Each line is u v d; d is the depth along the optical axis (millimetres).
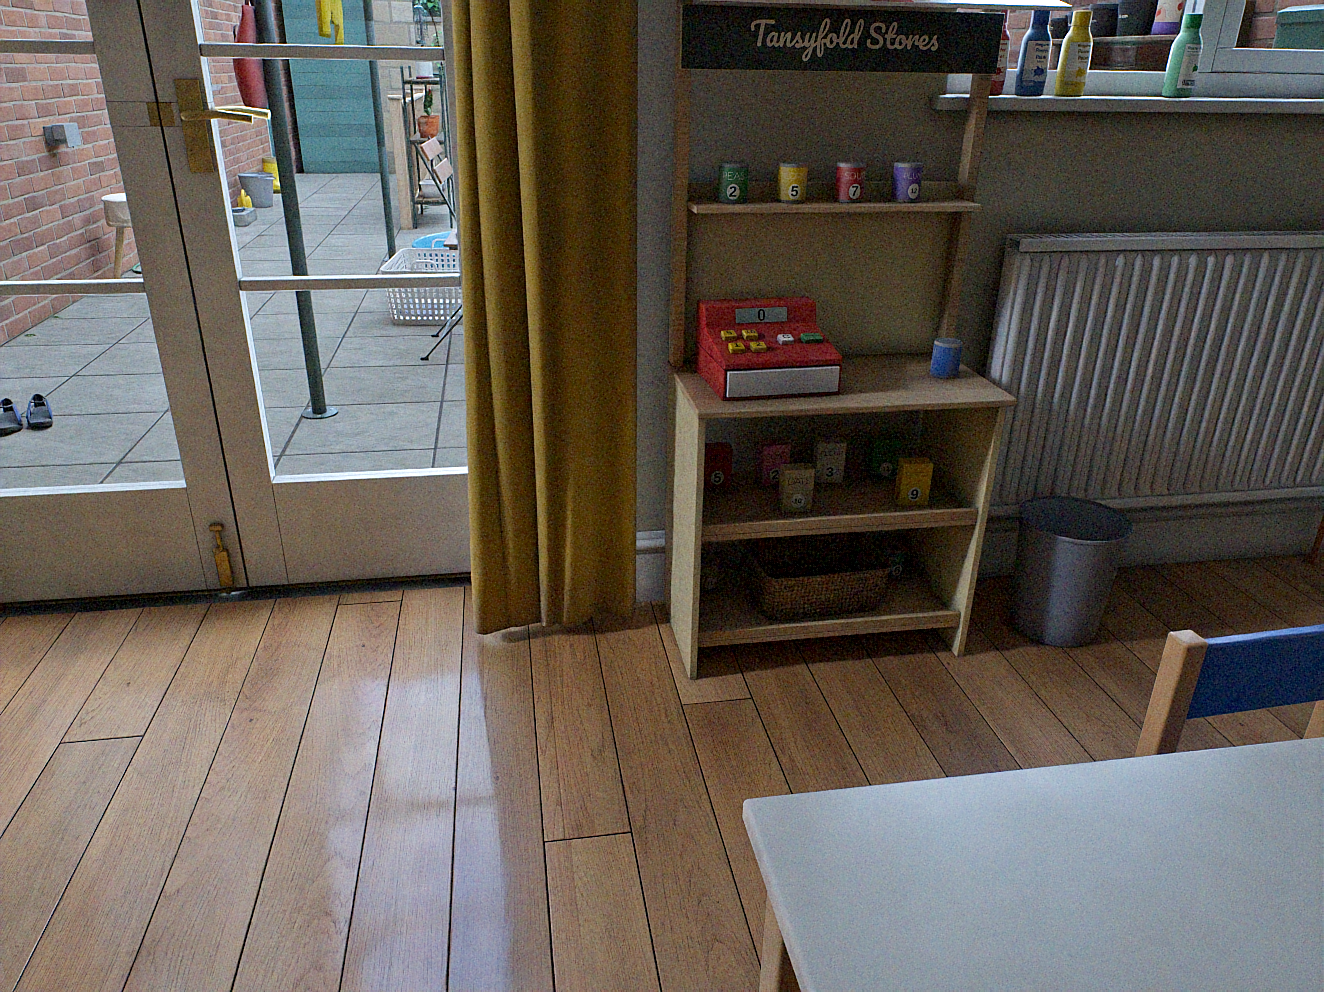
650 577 2108
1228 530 2325
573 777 1603
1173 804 782
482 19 1494
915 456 2115
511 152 1590
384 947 1291
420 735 1698
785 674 1886
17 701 1768
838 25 1637
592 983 1246
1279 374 2076
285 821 1501
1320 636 1066
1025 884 702
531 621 1974
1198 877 711
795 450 2059
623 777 1605
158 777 1588
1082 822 761
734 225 1800
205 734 1691
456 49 1529
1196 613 2123
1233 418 2105
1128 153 1910
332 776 1597
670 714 1763
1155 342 1988
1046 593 1949
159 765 1615
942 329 1932
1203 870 717
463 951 1287
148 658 1900
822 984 623
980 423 1798
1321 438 2168
